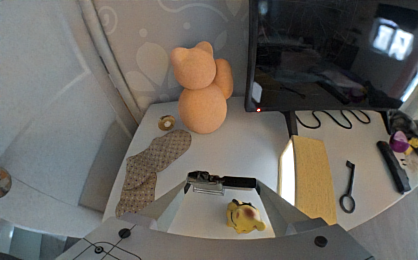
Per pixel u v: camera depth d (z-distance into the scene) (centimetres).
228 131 32.5
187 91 26.0
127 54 34.7
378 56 11.5
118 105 45.2
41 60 14.4
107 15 24.5
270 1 12.0
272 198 9.6
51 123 18.1
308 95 22.9
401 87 12.9
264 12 13.3
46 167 15.7
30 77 12.6
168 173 26.5
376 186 13.5
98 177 30.8
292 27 14.1
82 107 27.7
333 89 20.5
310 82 20.6
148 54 35.1
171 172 26.6
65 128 21.9
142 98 48.1
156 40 32.0
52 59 17.2
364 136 22.8
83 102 28.1
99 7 22.2
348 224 12.0
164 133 35.0
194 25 28.9
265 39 16.4
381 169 15.1
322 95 22.2
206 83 23.7
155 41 32.2
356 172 17.7
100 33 27.1
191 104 25.3
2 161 7.2
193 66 20.7
